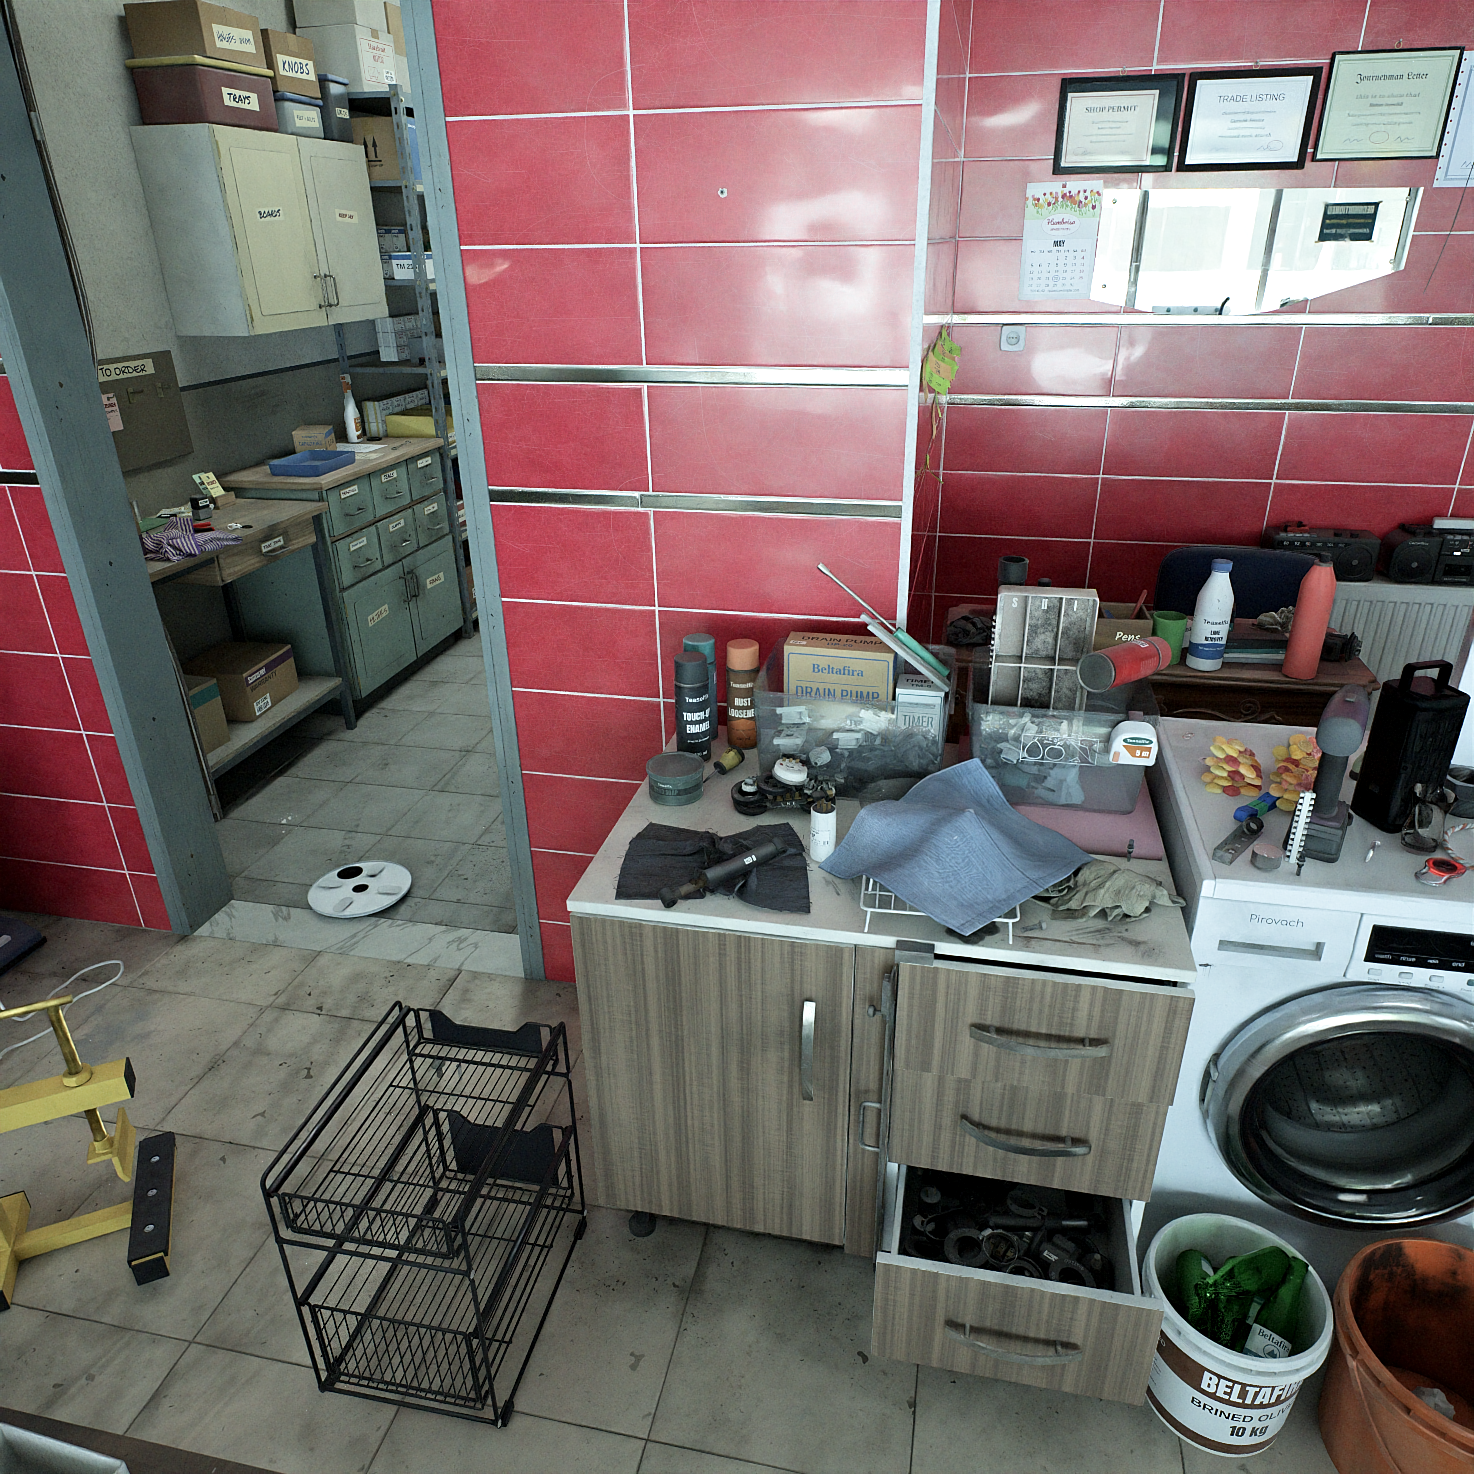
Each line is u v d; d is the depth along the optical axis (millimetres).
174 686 2717
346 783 3644
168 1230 1943
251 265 3516
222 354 3840
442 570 4638
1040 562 3452
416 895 3015
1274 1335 1556
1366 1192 1670
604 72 1774
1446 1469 1416
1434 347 2972
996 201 3043
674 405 1985
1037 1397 1693
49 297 2267
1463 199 2817
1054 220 3028
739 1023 1634
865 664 1946
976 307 3171
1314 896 1486
